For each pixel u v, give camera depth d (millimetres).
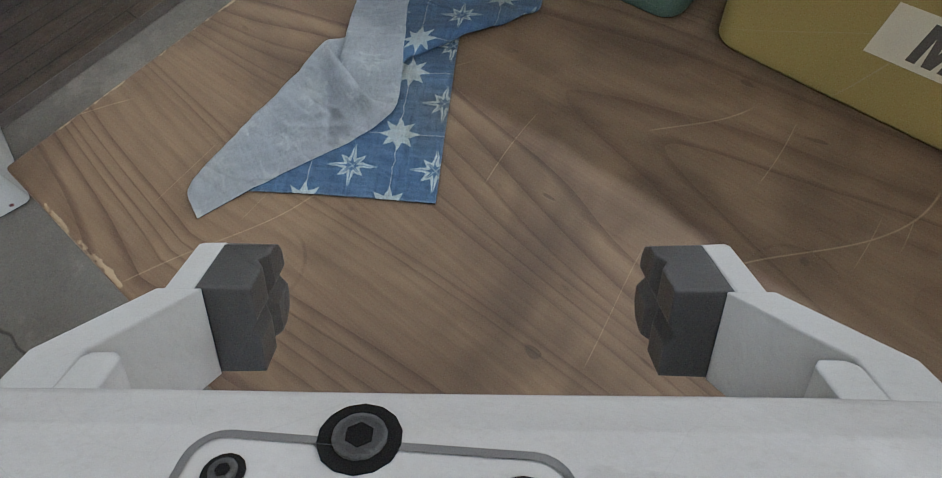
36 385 74
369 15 539
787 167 435
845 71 435
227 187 459
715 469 52
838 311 379
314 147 473
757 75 481
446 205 440
